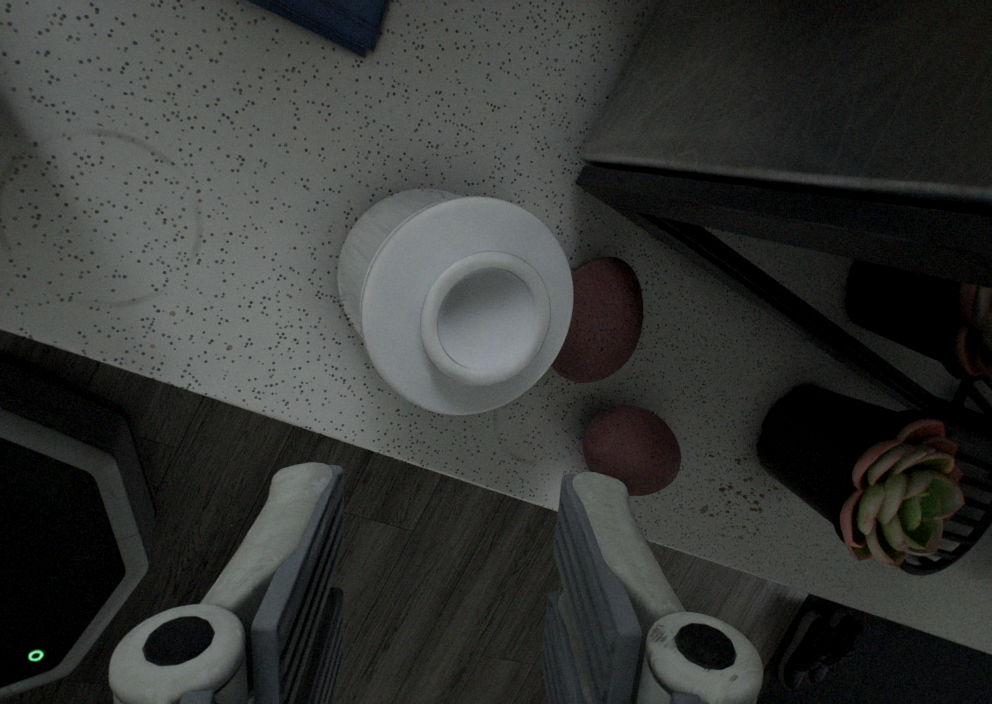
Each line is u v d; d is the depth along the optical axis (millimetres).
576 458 459
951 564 687
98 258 305
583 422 452
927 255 197
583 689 120
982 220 180
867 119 219
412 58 337
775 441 511
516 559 1658
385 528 1474
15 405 918
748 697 85
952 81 199
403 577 1533
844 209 217
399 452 400
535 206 390
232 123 312
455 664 1677
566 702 122
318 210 339
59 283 302
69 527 952
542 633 1773
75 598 985
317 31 311
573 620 119
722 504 537
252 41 305
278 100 317
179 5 290
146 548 1037
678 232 373
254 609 98
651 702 90
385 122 340
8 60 272
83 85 284
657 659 89
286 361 355
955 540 677
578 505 125
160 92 296
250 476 1310
